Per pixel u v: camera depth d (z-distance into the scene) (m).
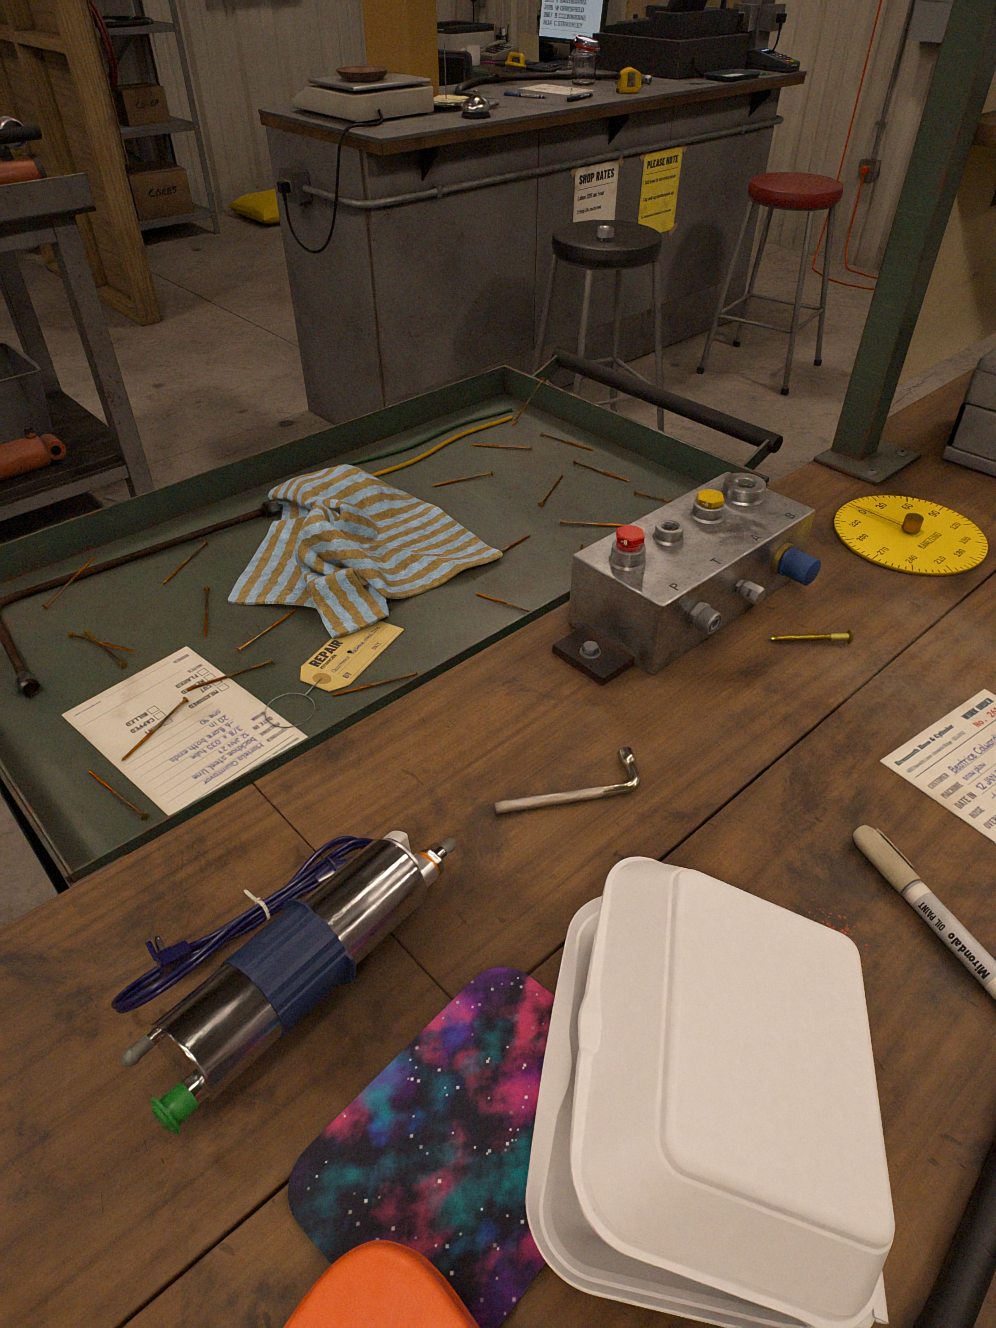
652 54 3.114
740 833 0.606
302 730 0.823
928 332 1.026
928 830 0.608
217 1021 0.441
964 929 0.531
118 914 0.556
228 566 1.031
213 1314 0.396
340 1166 0.441
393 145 2.294
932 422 1.102
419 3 2.529
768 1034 0.386
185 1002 0.450
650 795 0.632
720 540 0.753
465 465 1.222
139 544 1.066
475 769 0.651
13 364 2.661
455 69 4.257
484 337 2.956
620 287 2.817
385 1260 0.364
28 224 2.045
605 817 0.616
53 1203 0.431
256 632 0.935
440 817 0.616
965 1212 0.428
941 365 3.551
